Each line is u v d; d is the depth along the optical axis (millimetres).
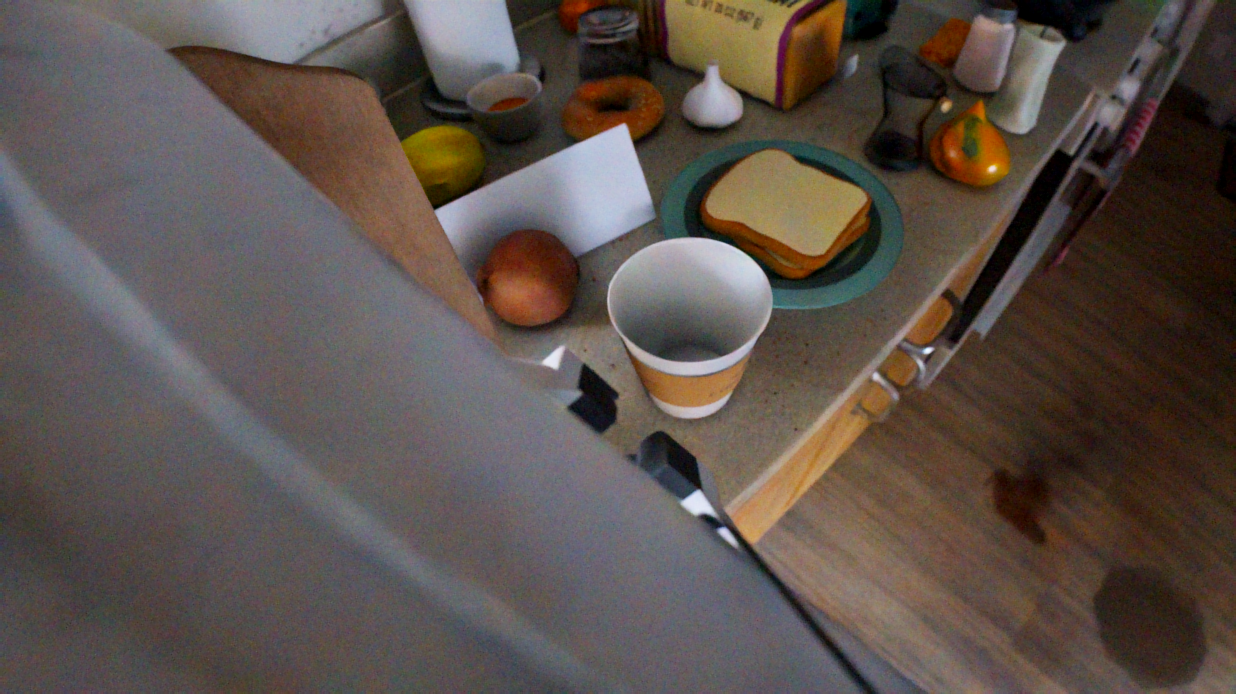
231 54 161
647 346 419
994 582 1076
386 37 632
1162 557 1015
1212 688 824
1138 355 1298
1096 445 1194
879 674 73
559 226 485
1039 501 1151
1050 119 547
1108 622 970
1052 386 1296
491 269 426
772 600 68
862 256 454
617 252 504
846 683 64
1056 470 1182
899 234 460
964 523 1158
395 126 652
